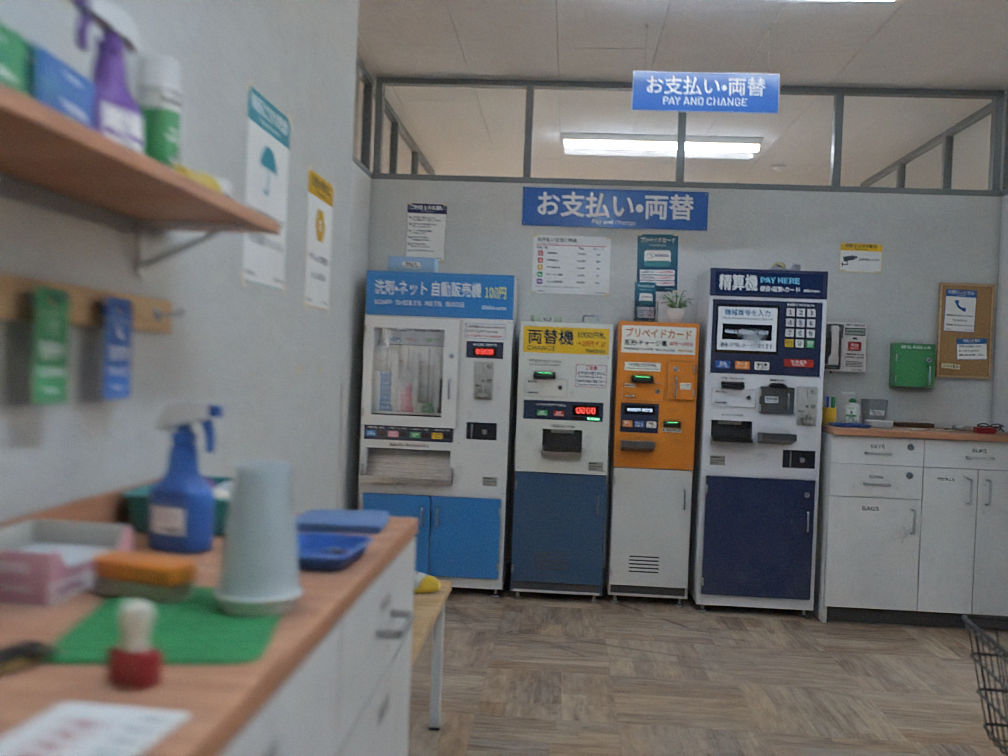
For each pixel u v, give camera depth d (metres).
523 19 3.906
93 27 1.321
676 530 4.358
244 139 1.943
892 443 4.154
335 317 2.767
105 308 1.314
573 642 3.746
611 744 2.746
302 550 1.307
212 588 1.076
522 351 4.364
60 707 0.708
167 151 1.388
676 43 4.118
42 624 0.922
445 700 3.048
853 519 4.168
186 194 1.213
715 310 4.265
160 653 0.767
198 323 1.741
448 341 4.399
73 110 1.029
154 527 1.280
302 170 2.369
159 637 0.885
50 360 1.176
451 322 4.397
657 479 4.361
